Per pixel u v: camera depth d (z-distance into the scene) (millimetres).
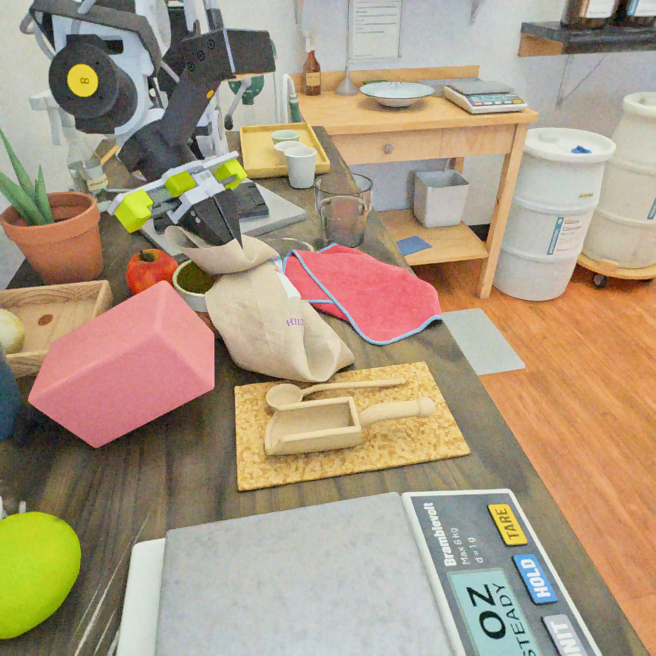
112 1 433
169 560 287
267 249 527
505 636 271
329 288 597
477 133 1725
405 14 1918
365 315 570
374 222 785
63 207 660
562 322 2040
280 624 259
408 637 254
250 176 937
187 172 462
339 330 559
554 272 2060
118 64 424
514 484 394
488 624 274
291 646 251
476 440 431
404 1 1878
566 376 1779
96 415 402
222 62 375
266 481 393
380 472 405
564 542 355
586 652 273
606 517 1333
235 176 535
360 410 454
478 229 2580
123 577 338
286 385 464
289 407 419
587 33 1748
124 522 371
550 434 1565
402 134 1671
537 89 2190
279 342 456
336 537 298
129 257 701
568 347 1910
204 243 498
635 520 1325
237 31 376
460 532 320
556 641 272
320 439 393
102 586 334
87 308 589
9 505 384
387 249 712
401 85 1873
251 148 1077
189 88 420
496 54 2069
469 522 328
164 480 401
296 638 254
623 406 1659
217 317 475
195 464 413
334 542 295
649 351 1886
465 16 1960
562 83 2188
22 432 422
